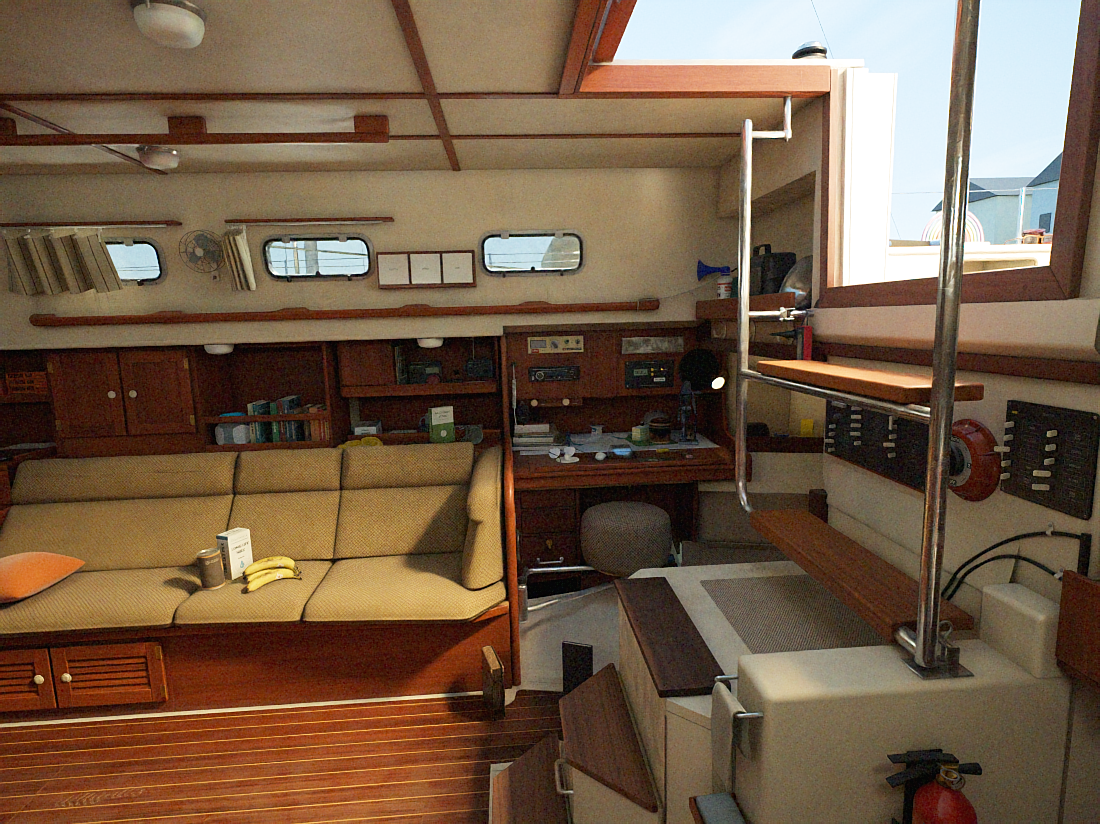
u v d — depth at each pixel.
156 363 2.823
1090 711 1.043
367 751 1.976
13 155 2.163
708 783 1.169
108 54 1.393
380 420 3.311
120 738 2.072
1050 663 1.024
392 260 2.588
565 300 2.762
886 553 1.521
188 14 1.186
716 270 2.688
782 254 2.122
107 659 2.151
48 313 2.614
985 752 1.040
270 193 2.524
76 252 2.478
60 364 2.790
